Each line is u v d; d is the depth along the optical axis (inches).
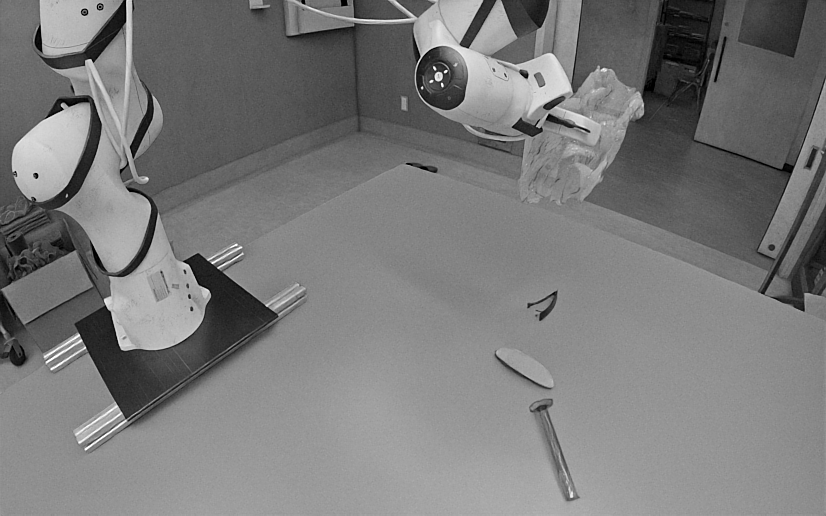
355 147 130.92
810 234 66.25
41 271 49.49
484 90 16.93
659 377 23.39
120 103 17.80
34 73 61.16
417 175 47.19
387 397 23.19
